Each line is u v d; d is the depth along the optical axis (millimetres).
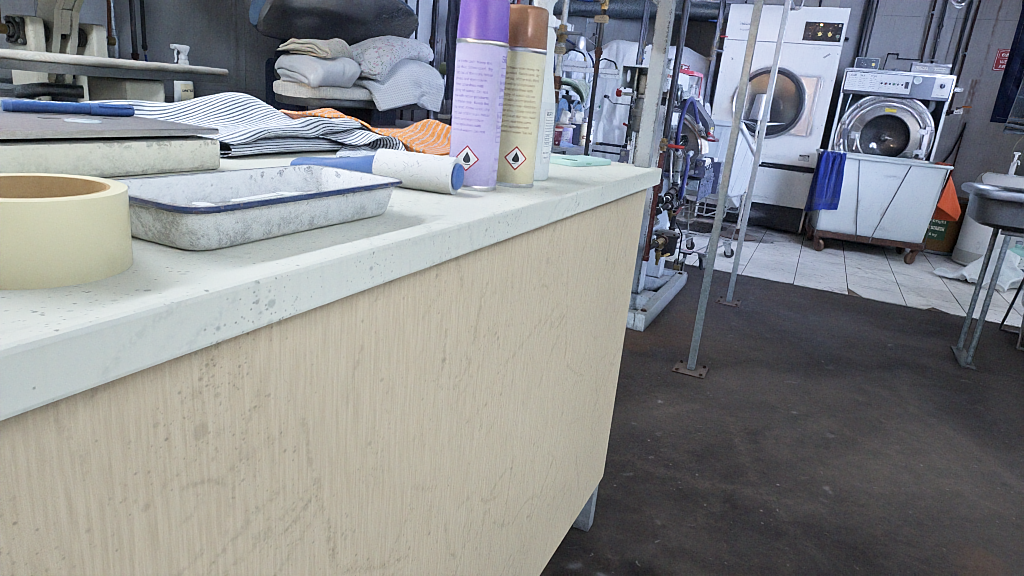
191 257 447
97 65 2369
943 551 1708
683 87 3370
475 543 924
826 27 5698
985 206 2900
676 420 2277
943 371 3003
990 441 2356
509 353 893
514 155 904
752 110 5476
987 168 6624
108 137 717
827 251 5524
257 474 486
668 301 3604
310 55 3268
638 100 3010
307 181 675
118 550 390
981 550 1728
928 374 2948
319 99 3313
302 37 3647
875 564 1631
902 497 1940
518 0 3737
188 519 434
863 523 1794
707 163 3635
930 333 3553
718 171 4041
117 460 377
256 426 475
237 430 458
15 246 351
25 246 353
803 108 5884
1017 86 2070
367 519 643
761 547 1652
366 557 656
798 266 4850
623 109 6658
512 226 761
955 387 2828
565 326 1098
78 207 365
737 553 1620
